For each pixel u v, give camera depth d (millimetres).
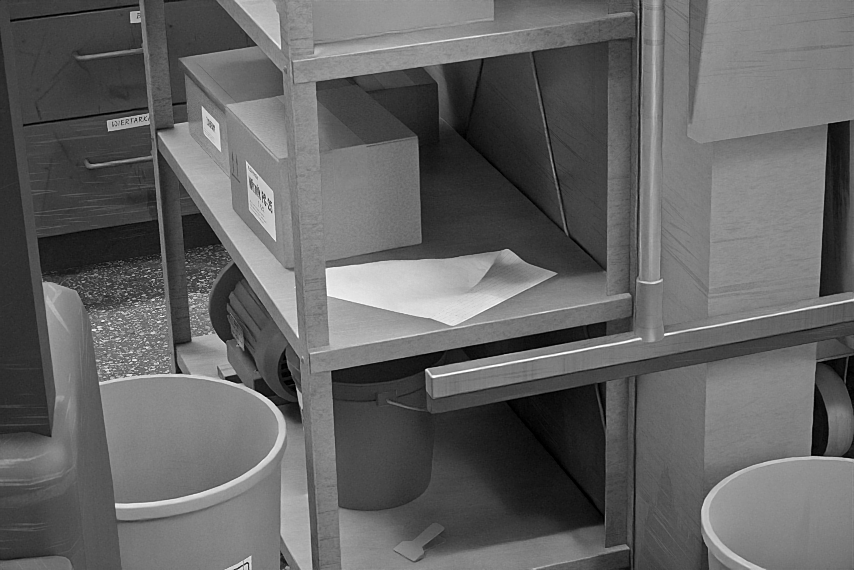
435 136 3305
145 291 4103
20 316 1461
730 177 2511
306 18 2494
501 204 3077
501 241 2954
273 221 2896
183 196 4172
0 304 1455
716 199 2517
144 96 4067
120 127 4074
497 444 3214
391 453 3002
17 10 3922
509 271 2859
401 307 2763
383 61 2533
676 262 2640
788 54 2408
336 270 2844
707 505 2521
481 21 2608
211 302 3430
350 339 2684
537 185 3067
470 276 2833
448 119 3407
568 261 2885
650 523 2863
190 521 2471
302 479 3134
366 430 2975
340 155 2853
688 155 2555
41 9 3936
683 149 2566
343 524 3014
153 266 4212
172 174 3446
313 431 2711
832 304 2571
